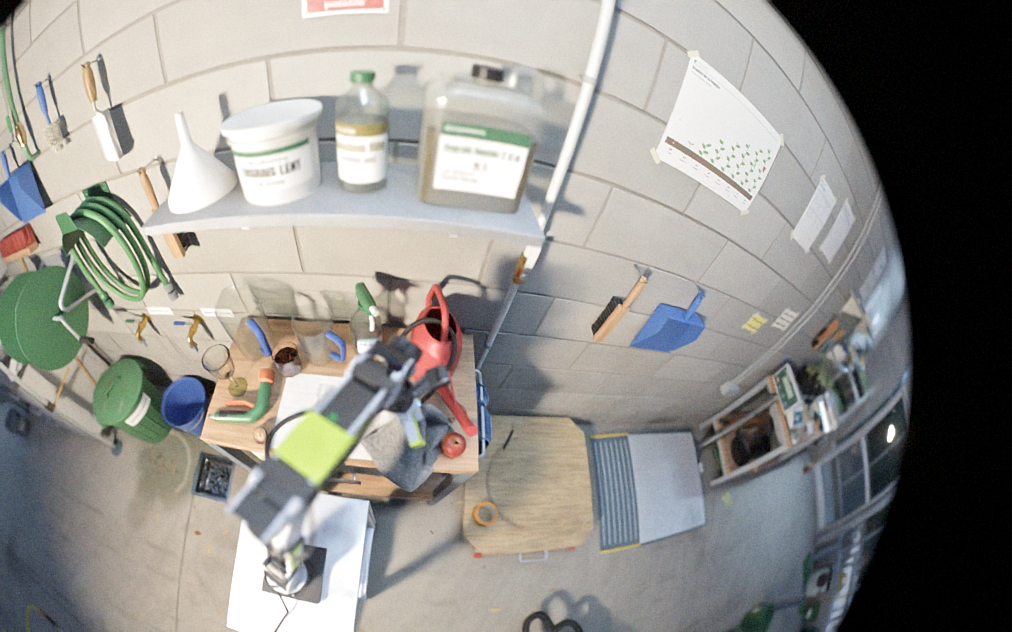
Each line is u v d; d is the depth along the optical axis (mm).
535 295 905
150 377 1664
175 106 444
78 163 485
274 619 563
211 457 1599
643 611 1096
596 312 929
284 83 445
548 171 572
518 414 1644
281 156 433
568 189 599
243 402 864
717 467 1541
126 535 1233
